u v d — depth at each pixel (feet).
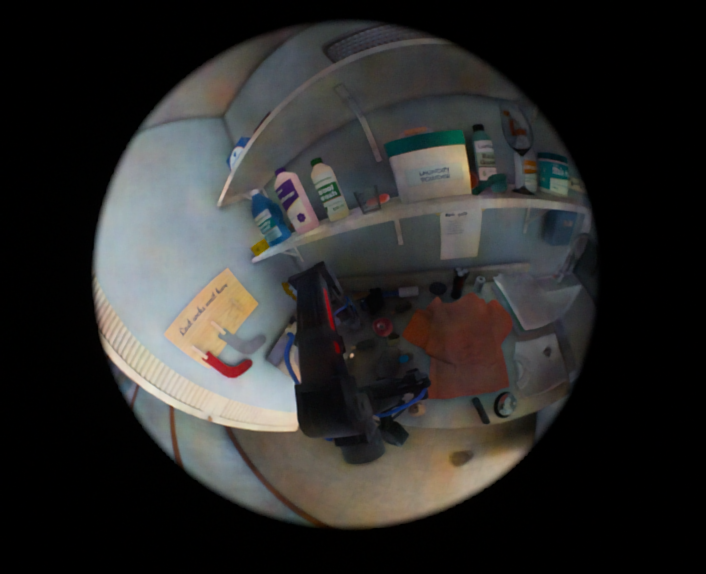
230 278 1.585
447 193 0.689
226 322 1.433
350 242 2.078
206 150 0.864
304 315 0.587
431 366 1.047
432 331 1.228
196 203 1.028
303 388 0.339
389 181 1.290
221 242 1.486
